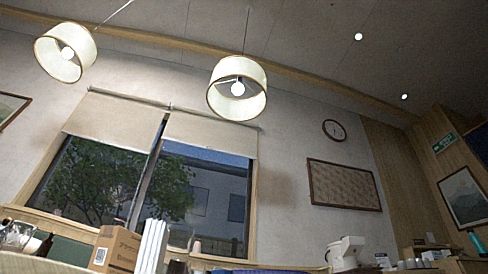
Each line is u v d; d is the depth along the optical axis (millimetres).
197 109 2219
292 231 1688
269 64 2443
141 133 1844
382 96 2724
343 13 1985
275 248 1567
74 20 2093
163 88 2275
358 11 1941
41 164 1407
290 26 2167
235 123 2220
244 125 2236
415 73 2378
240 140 2096
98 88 1959
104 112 1863
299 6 1993
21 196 1237
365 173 2279
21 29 2184
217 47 2380
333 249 1420
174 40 2268
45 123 1617
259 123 2240
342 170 2227
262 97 1243
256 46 2379
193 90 2374
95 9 2034
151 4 2031
